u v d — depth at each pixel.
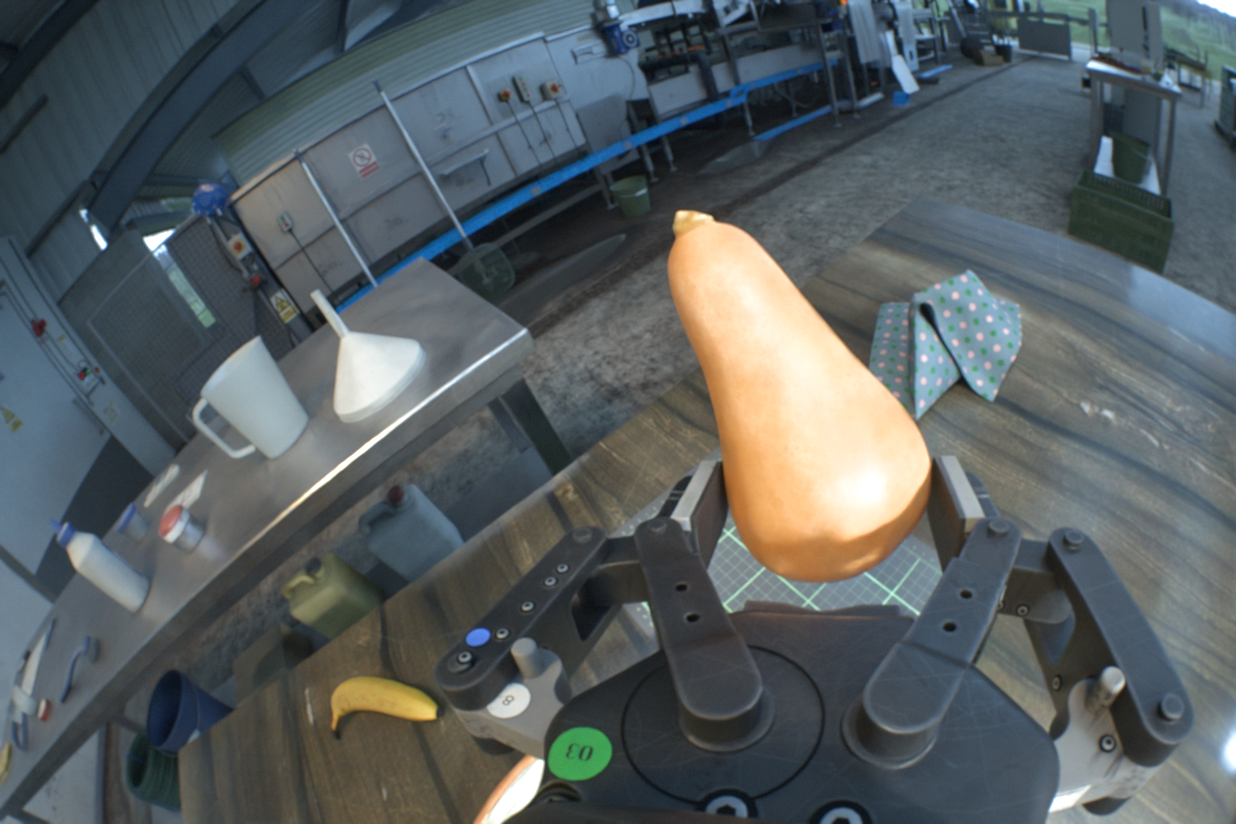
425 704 0.349
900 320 0.513
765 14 3.737
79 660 0.415
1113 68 1.064
